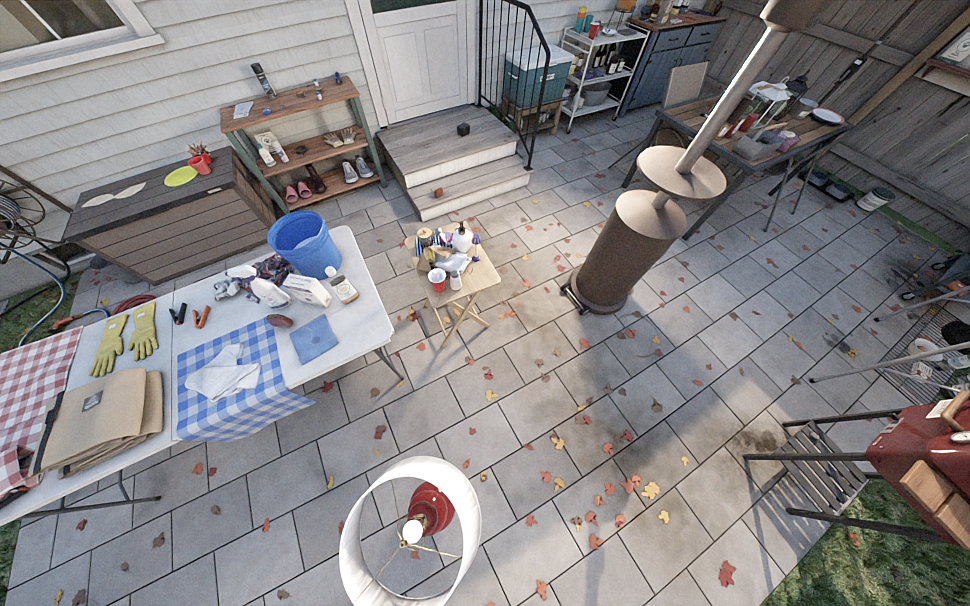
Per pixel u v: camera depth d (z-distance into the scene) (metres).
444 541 1.353
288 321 1.103
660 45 2.748
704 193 1.105
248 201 2.022
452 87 2.586
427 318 1.986
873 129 2.424
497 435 1.604
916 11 1.973
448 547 1.341
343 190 2.526
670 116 2.014
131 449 0.903
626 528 1.367
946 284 1.825
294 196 2.455
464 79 2.573
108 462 0.882
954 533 0.732
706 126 1.005
